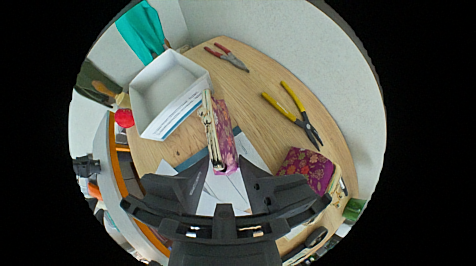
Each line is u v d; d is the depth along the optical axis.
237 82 0.187
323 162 0.067
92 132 0.270
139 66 0.389
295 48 0.140
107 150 0.155
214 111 0.084
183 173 0.067
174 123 0.154
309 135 0.139
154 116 0.178
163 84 0.203
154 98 0.193
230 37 0.268
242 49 0.223
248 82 0.186
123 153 0.527
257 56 0.211
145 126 0.136
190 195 0.059
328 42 0.065
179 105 0.133
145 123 0.142
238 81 0.188
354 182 0.088
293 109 0.164
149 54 0.331
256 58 0.208
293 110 0.163
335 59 0.077
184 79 0.199
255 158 0.145
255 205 0.062
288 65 0.194
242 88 0.182
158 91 0.198
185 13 0.263
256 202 0.061
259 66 0.199
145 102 0.192
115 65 0.237
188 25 0.360
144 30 0.190
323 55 0.096
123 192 0.140
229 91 0.182
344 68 0.069
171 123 0.147
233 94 0.180
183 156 0.154
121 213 0.093
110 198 0.103
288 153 0.141
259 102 0.172
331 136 0.141
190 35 0.454
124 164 0.664
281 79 0.185
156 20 0.217
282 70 0.193
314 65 0.131
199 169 0.080
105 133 0.168
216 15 0.201
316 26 0.059
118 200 0.106
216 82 0.191
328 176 0.054
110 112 0.218
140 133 0.112
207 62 0.213
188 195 0.056
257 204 0.059
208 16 0.223
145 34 0.207
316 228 0.081
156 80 0.210
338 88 0.108
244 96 0.177
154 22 0.221
